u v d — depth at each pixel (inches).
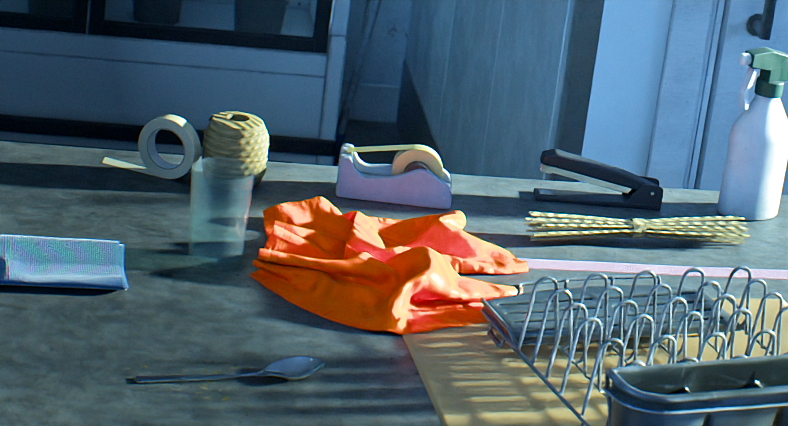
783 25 144.06
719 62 143.79
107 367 77.75
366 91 220.41
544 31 151.03
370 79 220.42
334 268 88.85
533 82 153.32
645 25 141.55
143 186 97.26
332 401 78.36
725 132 145.34
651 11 141.37
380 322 85.43
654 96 143.22
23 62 181.50
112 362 78.25
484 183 105.56
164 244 90.75
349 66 219.45
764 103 105.15
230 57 186.17
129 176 98.23
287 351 82.09
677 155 144.31
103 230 91.08
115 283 84.27
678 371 76.03
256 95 187.70
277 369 79.83
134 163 100.08
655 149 143.78
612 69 141.90
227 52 185.97
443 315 87.99
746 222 105.86
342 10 187.80
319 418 76.76
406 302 87.45
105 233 90.78
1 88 181.67
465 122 180.07
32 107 182.87
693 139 144.86
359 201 100.15
